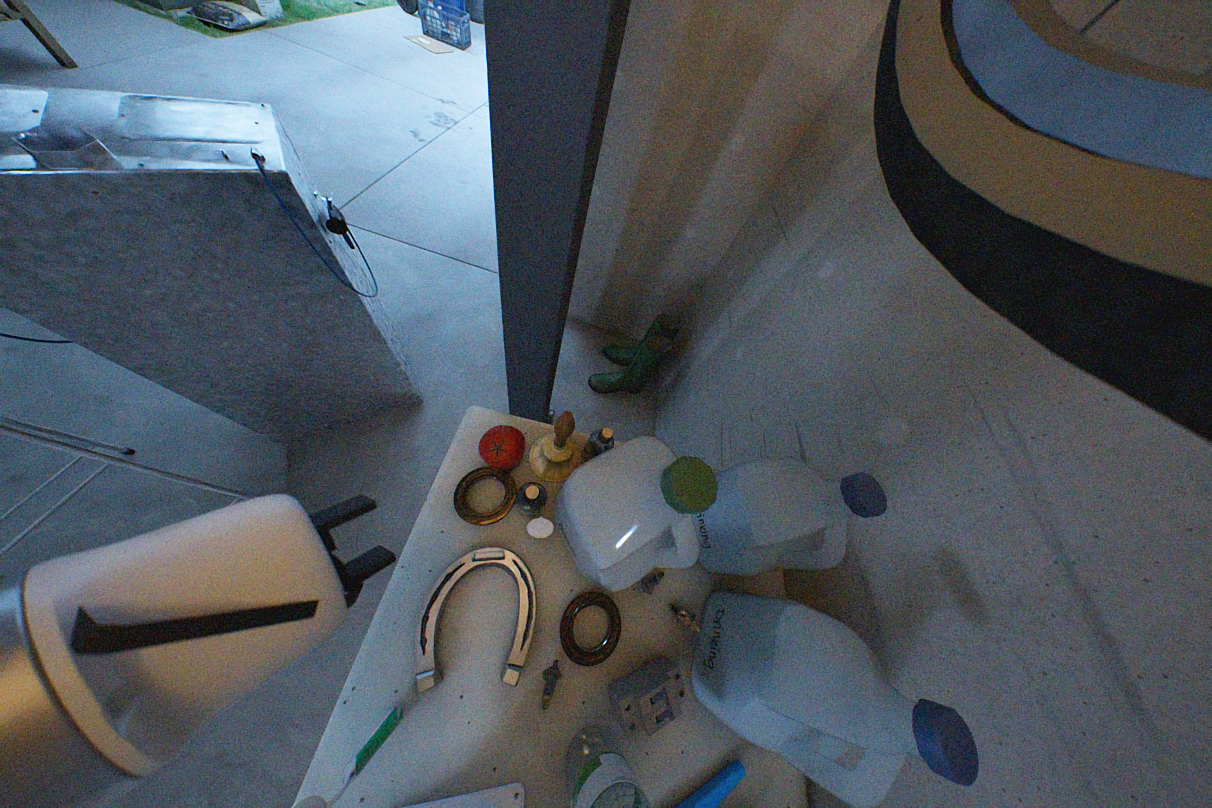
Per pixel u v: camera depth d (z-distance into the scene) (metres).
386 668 0.293
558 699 0.327
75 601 0.069
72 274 0.396
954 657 0.285
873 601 0.371
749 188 0.962
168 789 0.561
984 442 0.309
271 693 0.676
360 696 0.277
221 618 0.085
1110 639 0.206
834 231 0.614
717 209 1.033
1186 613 0.180
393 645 0.303
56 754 0.058
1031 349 0.291
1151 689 0.184
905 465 0.379
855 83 0.658
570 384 1.391
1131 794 0.179
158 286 0.461
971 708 0.263
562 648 0.351
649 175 0.968
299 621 0.105
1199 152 0.059
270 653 0.099
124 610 0.075
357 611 0.801
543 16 0.233
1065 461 0.251
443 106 2.198
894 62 0.143
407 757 0.269
